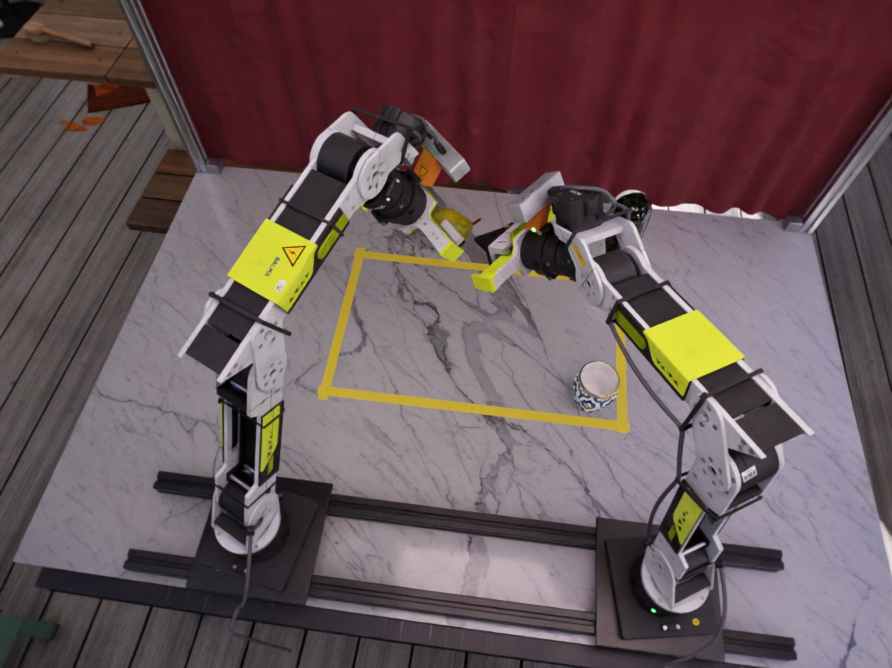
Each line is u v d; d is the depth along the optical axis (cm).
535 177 134.7
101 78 166.2
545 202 75.4
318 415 108.4
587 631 87.9
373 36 108.7
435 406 109.6
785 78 105.3
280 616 91.5
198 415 108.2
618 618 87.5
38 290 217.6
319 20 107.2
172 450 104.7
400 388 111.4
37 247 228.0
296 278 61.6
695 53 104.5
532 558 96.0
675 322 63.1
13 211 237.3
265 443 73.1
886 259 229.0
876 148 110.8
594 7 99.0
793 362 115.0
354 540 97.2
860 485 102.6
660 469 103.8
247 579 80.0
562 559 96.0
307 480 98.6
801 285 124.5
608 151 123.6
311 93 122.0
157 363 113.6
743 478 57.1
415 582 94.0
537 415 108.8
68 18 179.6
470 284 123.8
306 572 91.2
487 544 97.1
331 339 116.7
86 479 101.9
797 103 110.9
